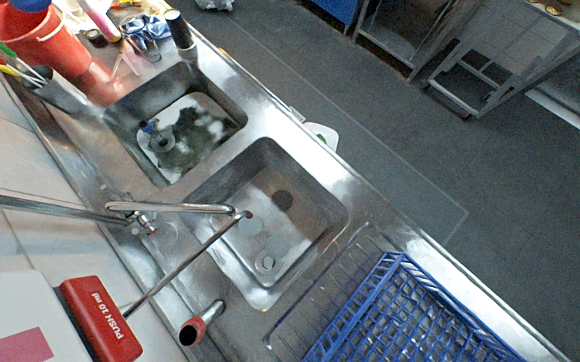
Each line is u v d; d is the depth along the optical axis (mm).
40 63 723
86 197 565
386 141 1749
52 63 737
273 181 952
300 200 925
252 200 923
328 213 834
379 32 1930
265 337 554
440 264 615
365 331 566
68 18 910
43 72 700
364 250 629
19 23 747
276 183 949
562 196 1612
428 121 1816
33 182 472
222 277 598
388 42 1891
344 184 691
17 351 167
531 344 555
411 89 1924
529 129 1800
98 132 743
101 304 254
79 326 251
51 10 680
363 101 1876
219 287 590
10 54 613
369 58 2038
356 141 1745
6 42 632
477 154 1719
